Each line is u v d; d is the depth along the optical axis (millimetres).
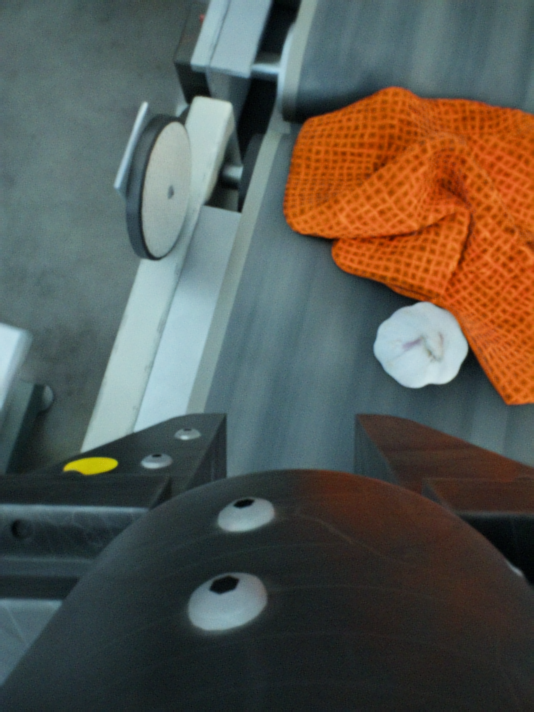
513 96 346
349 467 298
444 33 355
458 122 346
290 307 319
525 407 301
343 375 309
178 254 333
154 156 254
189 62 380
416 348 269
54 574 61
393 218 295
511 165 315
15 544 64
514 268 306
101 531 63
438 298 301
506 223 292
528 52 349
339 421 304
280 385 309
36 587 55
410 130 327
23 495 67
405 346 273
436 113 346
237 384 311
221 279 330
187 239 336
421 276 298
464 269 316
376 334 313
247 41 364
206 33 373
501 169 318
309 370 310
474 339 277
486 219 291
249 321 318
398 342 276
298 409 306
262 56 390
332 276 322
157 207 276
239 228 331
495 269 311
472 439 298
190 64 381
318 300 319
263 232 330
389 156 330
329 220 304
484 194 287
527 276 305
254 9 370
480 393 303
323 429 303
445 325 272
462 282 315
